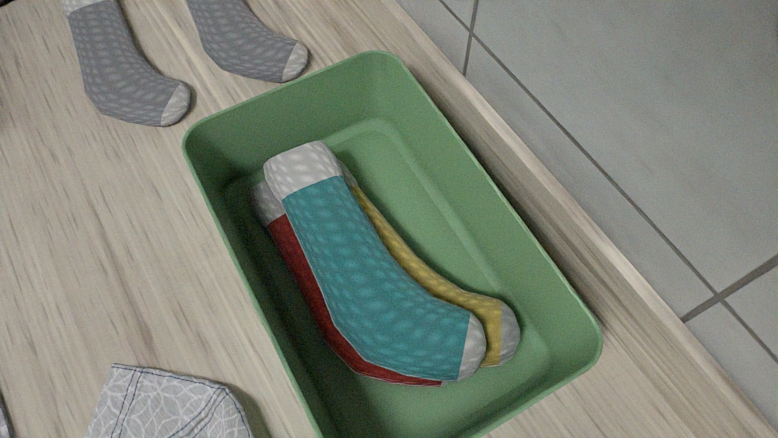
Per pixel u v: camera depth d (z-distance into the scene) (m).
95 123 0.432
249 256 0.366
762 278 0.235
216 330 0.359
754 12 0.181
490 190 0.331
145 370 0.345
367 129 0.426
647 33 0.225
